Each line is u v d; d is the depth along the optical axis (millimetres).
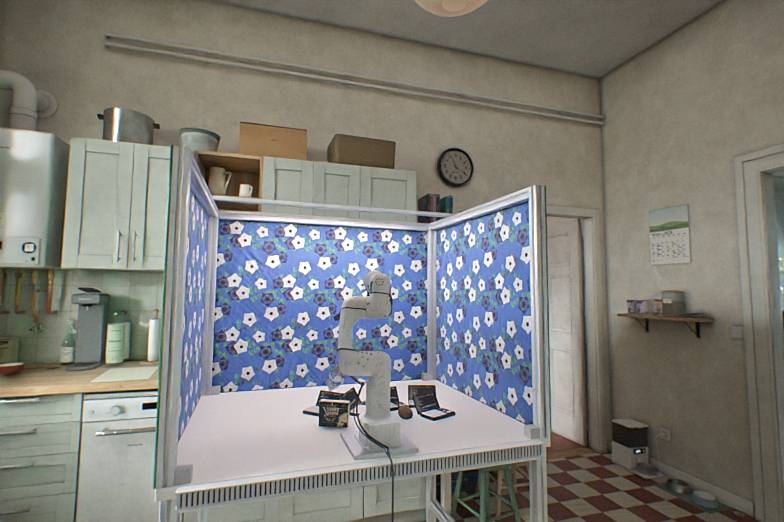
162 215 2217
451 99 3131
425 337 2262
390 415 1293
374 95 2991
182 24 2633
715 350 2644
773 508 2309
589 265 3504
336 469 1115
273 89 2776
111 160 2164
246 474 1074
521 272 1546
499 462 1265
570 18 2842
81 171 2113
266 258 2020
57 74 2406
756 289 2421
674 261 2920
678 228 2899
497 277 1697
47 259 2079
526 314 1509
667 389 2949
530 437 1347
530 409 1470
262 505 2038
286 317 2030
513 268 1594
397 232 2254
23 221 2035
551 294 3896
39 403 1800
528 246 1511
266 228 2030
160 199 2220
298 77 2833
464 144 3184
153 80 2558
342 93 2920
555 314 3829
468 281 1926
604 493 2667
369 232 2202
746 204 2482
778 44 2365
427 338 2261
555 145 3444
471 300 1894
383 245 2222
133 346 2412
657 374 3027
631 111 3317
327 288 2106
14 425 1762
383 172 2607
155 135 2538
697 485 2713
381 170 2603
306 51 2864
